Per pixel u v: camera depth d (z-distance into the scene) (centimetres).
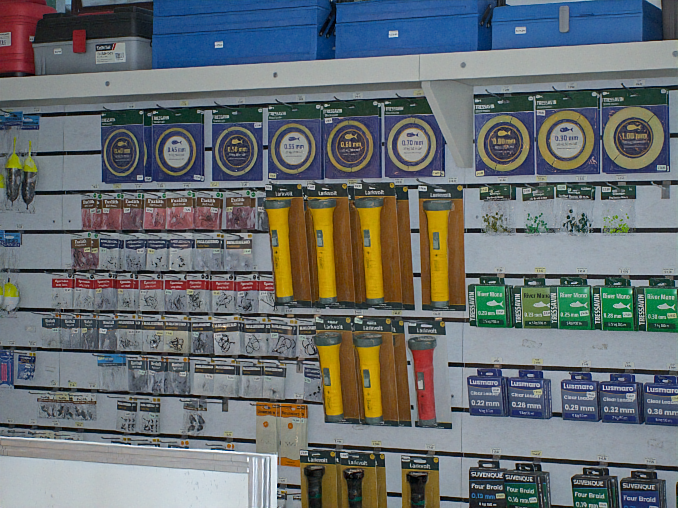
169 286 441.7
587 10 364.6
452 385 406.2
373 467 404.2
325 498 410.9
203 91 407.2
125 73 417.0
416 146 409.0
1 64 441.6
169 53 415.0
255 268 432.7
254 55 403.8
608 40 362.2
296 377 426.3
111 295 449.2
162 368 441.1
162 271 447.7
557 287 383.5
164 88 411.5
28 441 207.9
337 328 405.9
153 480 202.7
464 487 404.1
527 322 392.7
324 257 405.5
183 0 413.7
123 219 449.4
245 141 433.6
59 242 462.1
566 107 390.6
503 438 399.7
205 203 436.9
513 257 399.7
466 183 405.9
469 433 403.8
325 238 404.8
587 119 388.3
